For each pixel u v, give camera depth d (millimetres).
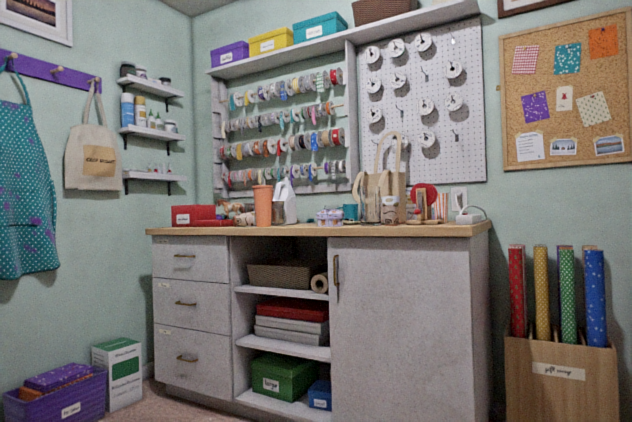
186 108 2641
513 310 1491
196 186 2689
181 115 2602
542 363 1419
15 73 1737
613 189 1533
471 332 1261
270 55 2164
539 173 1660
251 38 2236
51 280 1879
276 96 2259
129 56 2281
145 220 2338
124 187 2226
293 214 1939
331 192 2163
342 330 1494
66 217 1948
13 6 1768
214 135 2435
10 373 1723
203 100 2651
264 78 2392
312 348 1675
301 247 2250
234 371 1798
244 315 1870
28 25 1818
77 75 2001
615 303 1531
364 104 2045
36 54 1855
